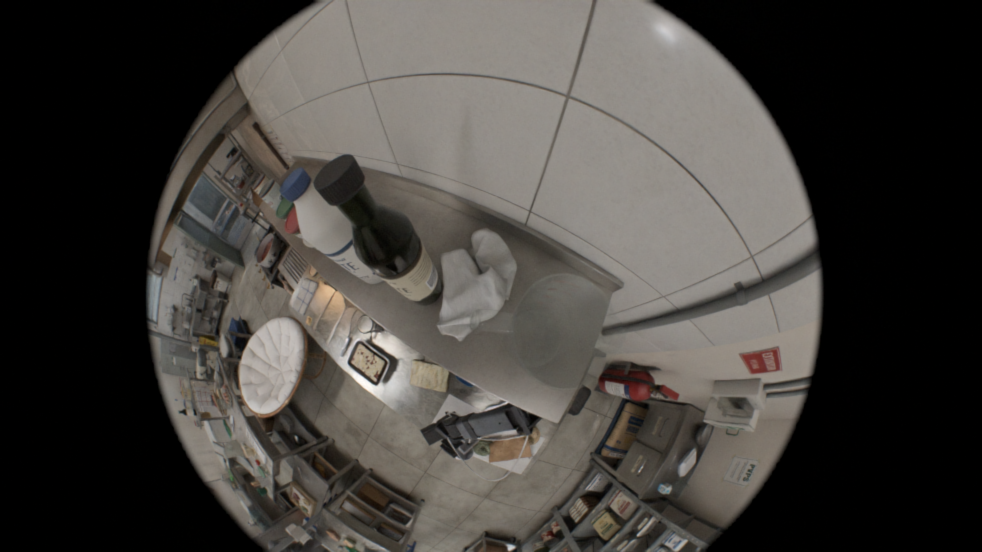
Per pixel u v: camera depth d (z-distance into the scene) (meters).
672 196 0.134
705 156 0.069
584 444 1.432
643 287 0.293
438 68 0.122
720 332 0.206
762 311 0.089
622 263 0.282
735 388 0.223
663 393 0.486
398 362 0.817
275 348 1.240
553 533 0.914
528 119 0.160
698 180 0.095
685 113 0.053
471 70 0.119
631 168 0.145
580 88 0.099
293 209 0.332
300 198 0.133
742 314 0.136
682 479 0.498
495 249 0.356
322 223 0.165
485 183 0.295
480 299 0.326
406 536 0.649
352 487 0.895
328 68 0.102
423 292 0.267
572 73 0.088
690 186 0.108
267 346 1.177
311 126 0.268
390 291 0.338
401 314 0.327
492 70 0.114
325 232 0.173
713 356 0.278
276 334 1.267
